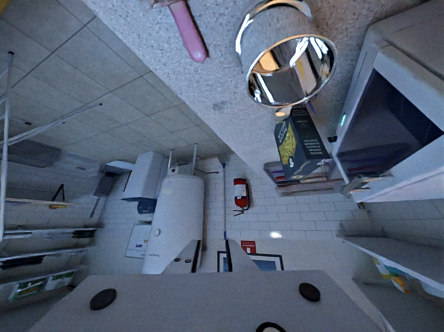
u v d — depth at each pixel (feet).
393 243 2.510
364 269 3.614
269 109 1.137
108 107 4.362
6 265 5.145
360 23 0.648
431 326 1.891
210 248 5.283
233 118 1.231
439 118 0.412
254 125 1.324
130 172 9.179
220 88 0.954
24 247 6.095
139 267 6.010
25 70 3.286
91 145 6.463
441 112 0.402
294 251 4.313
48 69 3.271
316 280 0.176
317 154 0.779
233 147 1.710
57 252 6.189
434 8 0.535
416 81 0.445
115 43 2.815
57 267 6.734
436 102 0.407
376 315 3.222
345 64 0.817
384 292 2.796
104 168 8.619
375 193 0.884
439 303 2.380
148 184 6.241
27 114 4.598
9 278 5.511
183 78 0.884
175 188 5.134
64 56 3.022
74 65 3.196
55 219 7.044
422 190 0.759
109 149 6.832
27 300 5.849
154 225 4.672
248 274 0.183
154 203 6.305
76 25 2.553
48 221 6.836
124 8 0.593
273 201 5.217
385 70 0.545
